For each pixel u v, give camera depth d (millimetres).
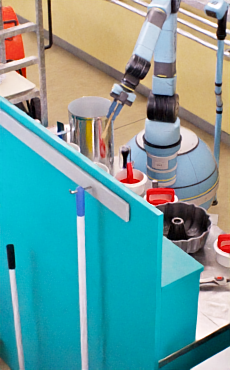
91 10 6325
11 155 2980
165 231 3210
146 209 2343
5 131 2956
